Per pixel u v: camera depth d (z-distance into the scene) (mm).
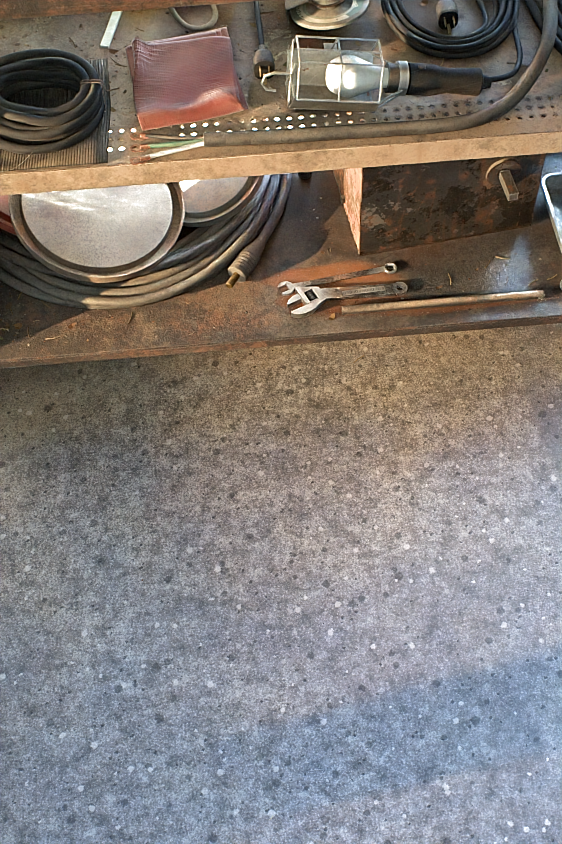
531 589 2018
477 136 1767
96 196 2135
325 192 2266
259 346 2119
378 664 1957
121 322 2124
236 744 1896
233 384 2235
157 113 1779
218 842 1821
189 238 2181
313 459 2151
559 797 1845
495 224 2192
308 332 2105
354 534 2075
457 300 2117
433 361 2252
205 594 2025
